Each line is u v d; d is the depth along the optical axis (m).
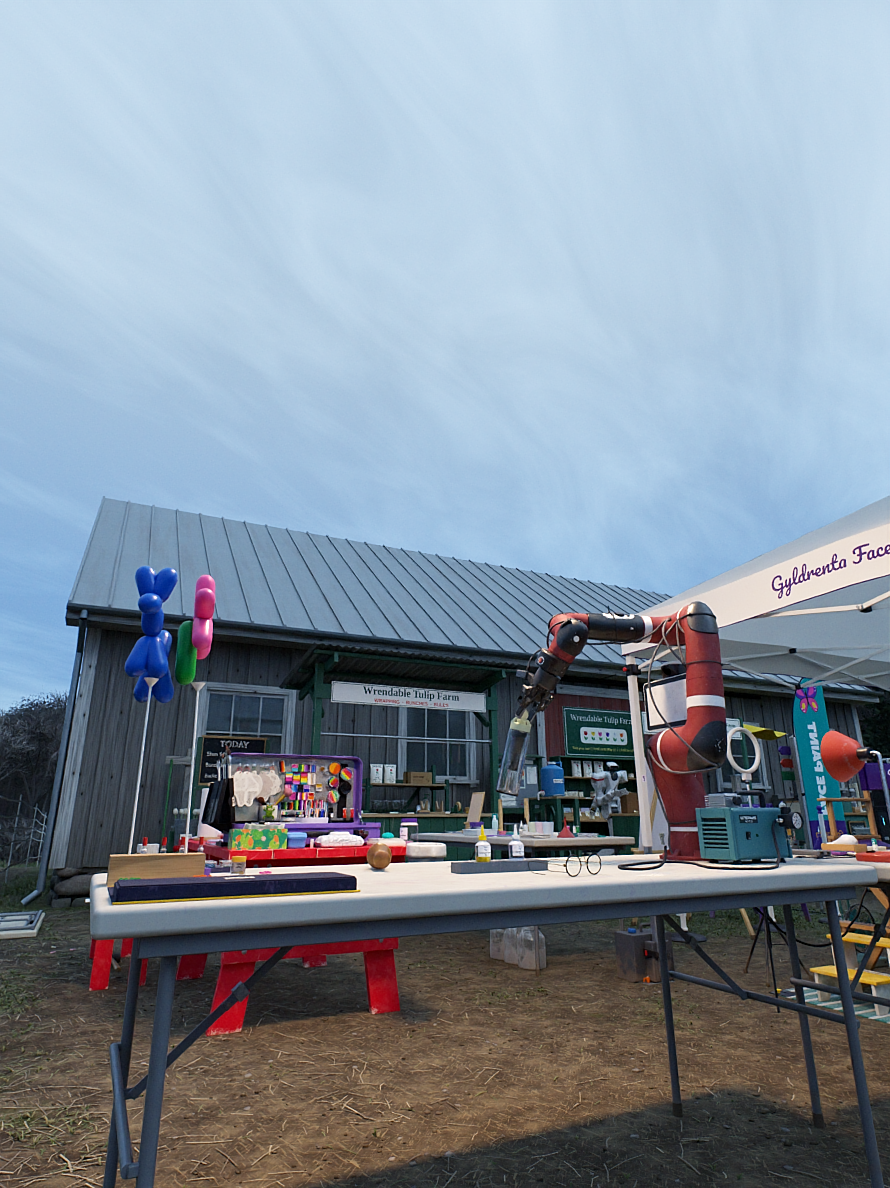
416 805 8.511
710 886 1.526
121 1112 1.173
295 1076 2.423
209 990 3.639
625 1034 2.871
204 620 1.571
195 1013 3.211
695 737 1.981
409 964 4.238
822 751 2.103
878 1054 2.616
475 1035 2.867
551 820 7.894
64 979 3.906
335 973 4.022
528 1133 1.978
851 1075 2.406
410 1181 1.720
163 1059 1.042
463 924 1.277
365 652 6.627
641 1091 2.275
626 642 2.252
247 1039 2.830
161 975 1.074
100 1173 1.766
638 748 4.147
